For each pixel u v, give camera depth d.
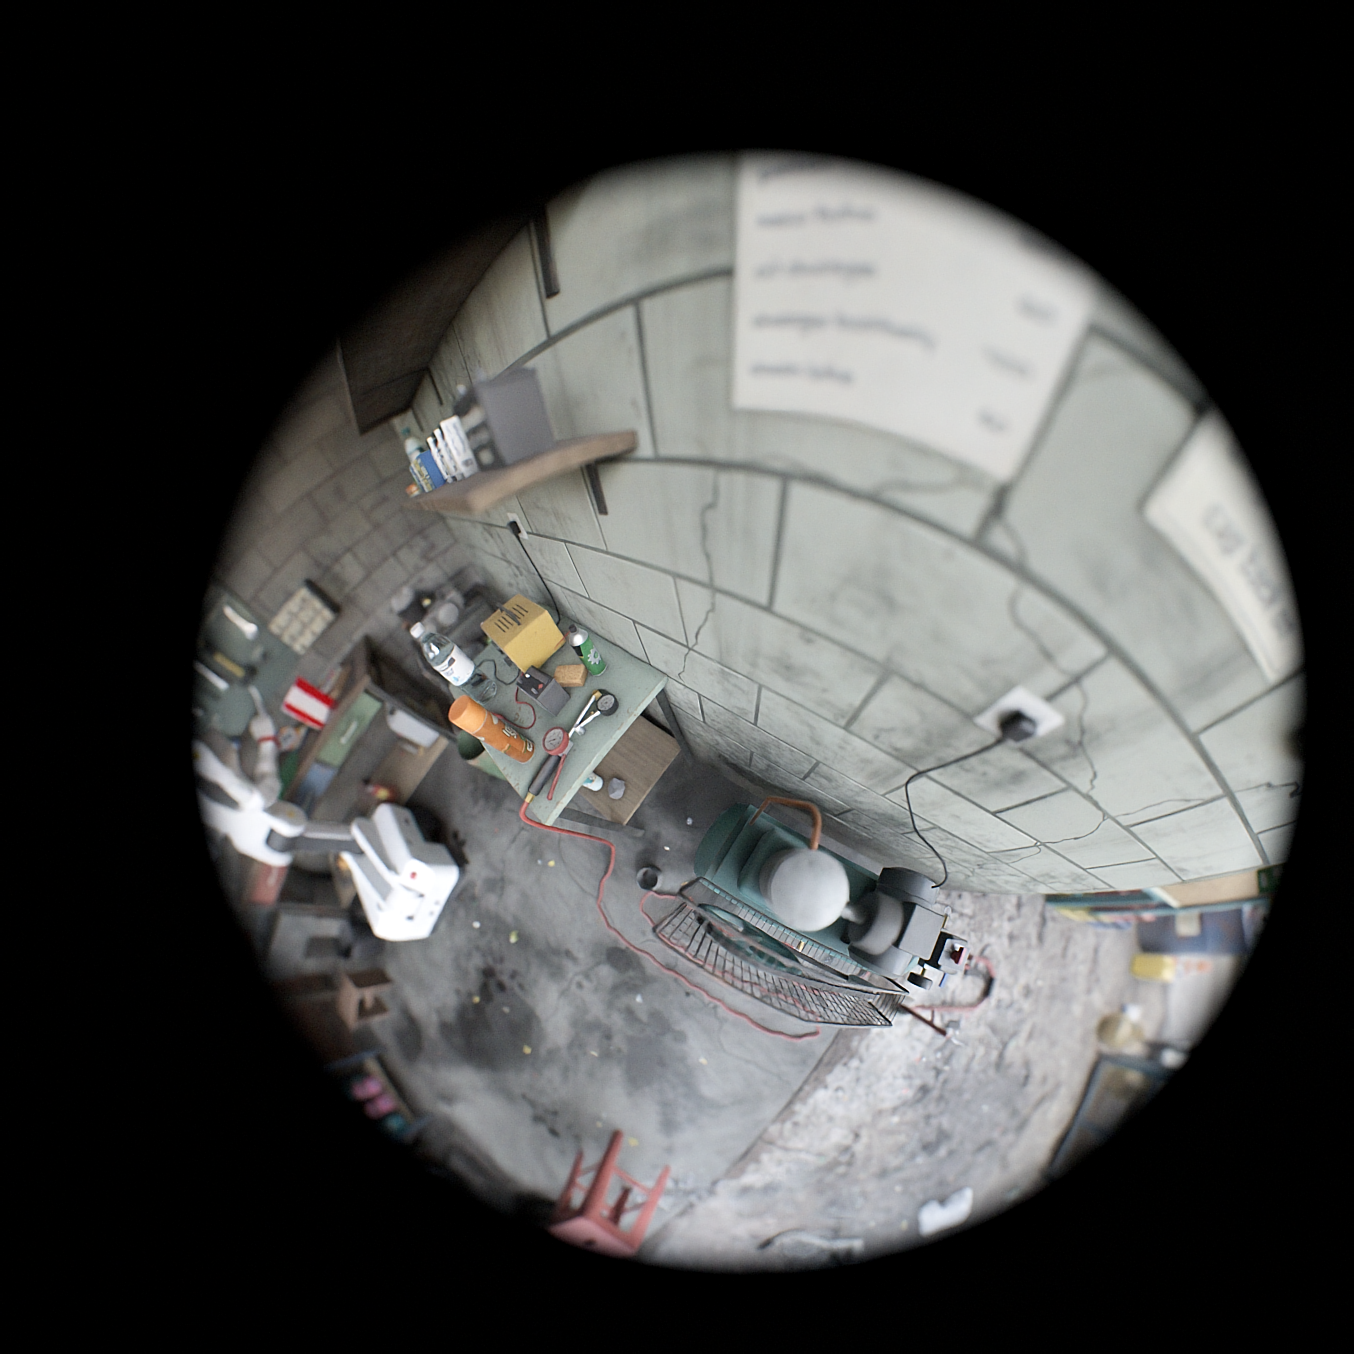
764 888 0.371
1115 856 0.238
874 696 0.376
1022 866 0.459
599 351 0.140
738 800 1.278
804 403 0.143
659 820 1.209
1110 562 0.094
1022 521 0.126
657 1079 0.582
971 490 0.135
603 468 0.284
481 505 0.140
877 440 0.145
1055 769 0.248
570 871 1.045
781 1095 0.564
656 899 1.028
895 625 0.271
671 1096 0.539
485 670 0.712
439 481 0.252
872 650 0.316
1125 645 0.115
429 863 0.715
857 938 0.298
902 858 0.887
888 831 0.745
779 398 0.146
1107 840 0.237
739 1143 0.407
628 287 0.078
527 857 1.045
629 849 1.130
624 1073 0.577
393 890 0.538
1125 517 0.068
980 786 0.369
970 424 0.099
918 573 0.214
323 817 0.559
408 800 1.054
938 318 0.054
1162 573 0.064
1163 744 0.116
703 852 0.697
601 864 1.081
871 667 0.338
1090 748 0.194
